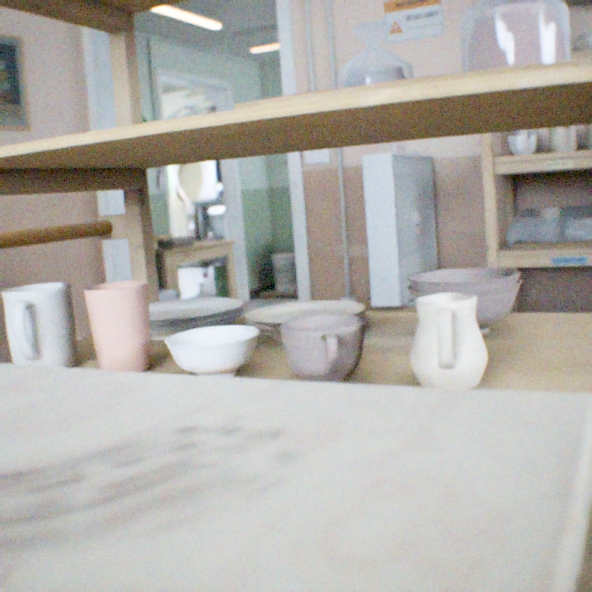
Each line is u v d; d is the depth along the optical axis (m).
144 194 1.371
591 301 2.658
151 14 5.148
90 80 3.545
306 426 0.470
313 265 3.160
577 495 0.332
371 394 0.532
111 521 0.344
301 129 0.821
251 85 7.275
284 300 7.023
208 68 6.546
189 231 11.376
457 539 0.299
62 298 0.965
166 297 4.115
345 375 0.790
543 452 0.387
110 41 1.328
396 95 0.623
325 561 0.291
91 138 0.767
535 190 2.691
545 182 2.669
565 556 0.277
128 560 0.303
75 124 3.539
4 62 3.105
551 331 0.969
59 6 1.135
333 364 0.743
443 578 0.269
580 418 0.436
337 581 0.274
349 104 0.642
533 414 0.453
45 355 0.951
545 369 0.779
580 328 0.971
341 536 0.312
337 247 3.096
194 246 5.260
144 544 0.317
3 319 3.117
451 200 2.843
